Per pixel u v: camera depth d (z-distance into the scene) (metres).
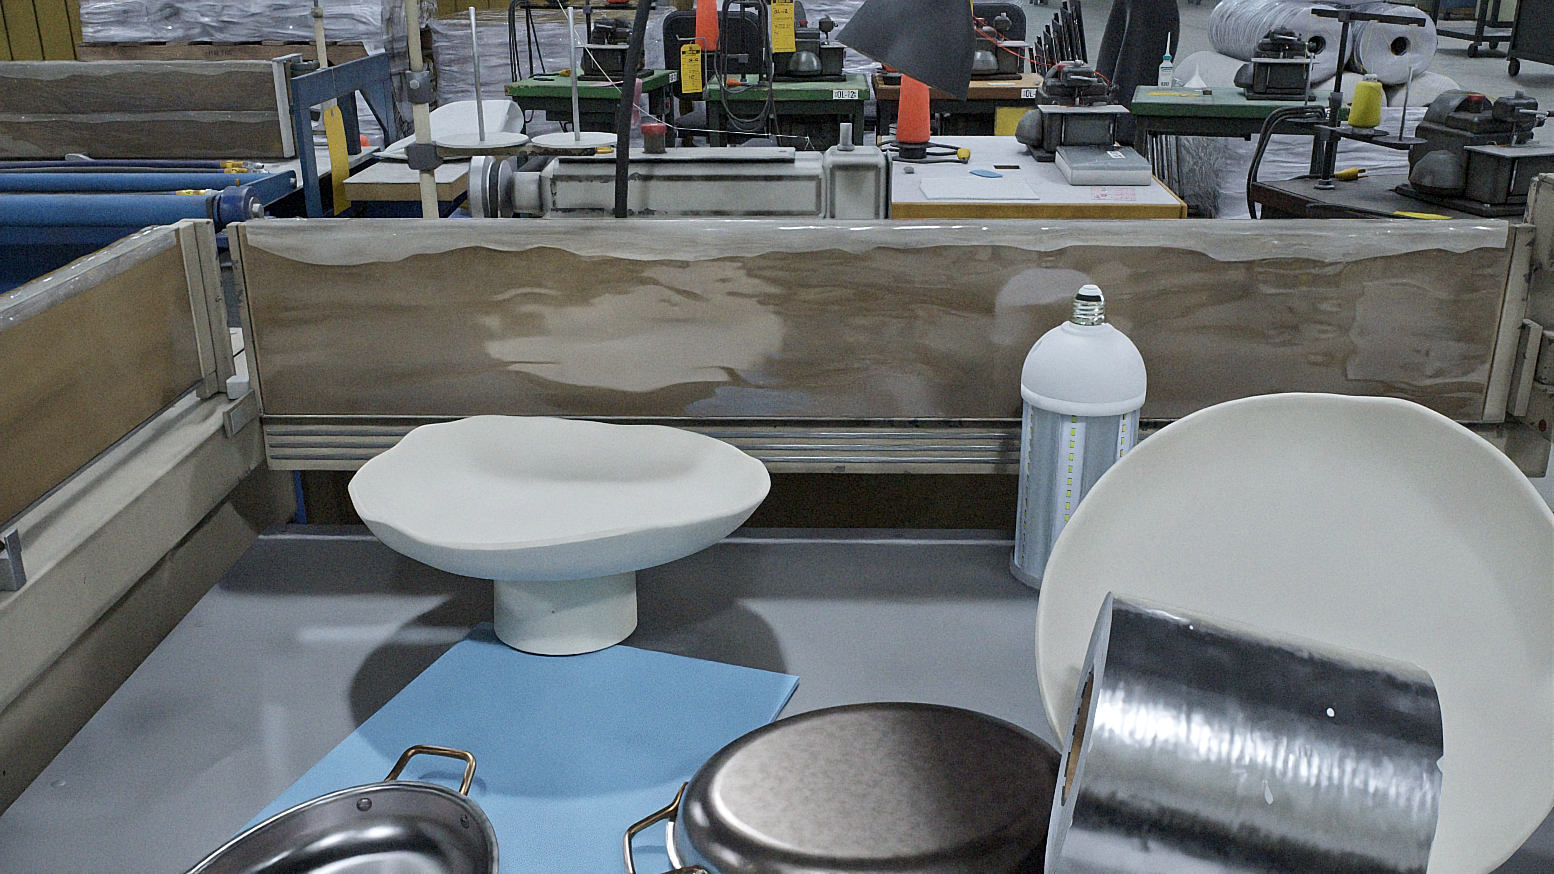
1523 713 0.734
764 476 0.964
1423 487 0.791
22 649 0.822
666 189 1.674
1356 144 5.414
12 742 0.922
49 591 0.850
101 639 1.036
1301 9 5.375
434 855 0.744
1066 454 1.008
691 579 1.074
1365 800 0.589
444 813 0.751
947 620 1.008
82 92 2.242
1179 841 0.603
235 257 1.104
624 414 1.142
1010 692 0.914
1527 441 1.143
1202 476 0.829
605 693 0.906
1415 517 0.792
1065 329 1.004
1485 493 0.768
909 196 2.844
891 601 1.037
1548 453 1.147
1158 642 0.632
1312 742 0.599
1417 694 0.618
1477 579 0.770
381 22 5.956
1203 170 5.791
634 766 0.827
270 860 0.724
